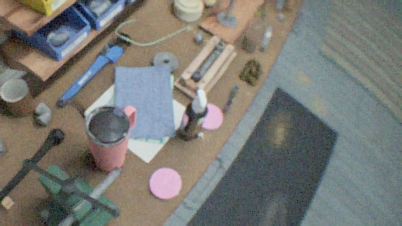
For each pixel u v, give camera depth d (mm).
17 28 691
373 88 1660
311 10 2154
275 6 1062
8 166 910
